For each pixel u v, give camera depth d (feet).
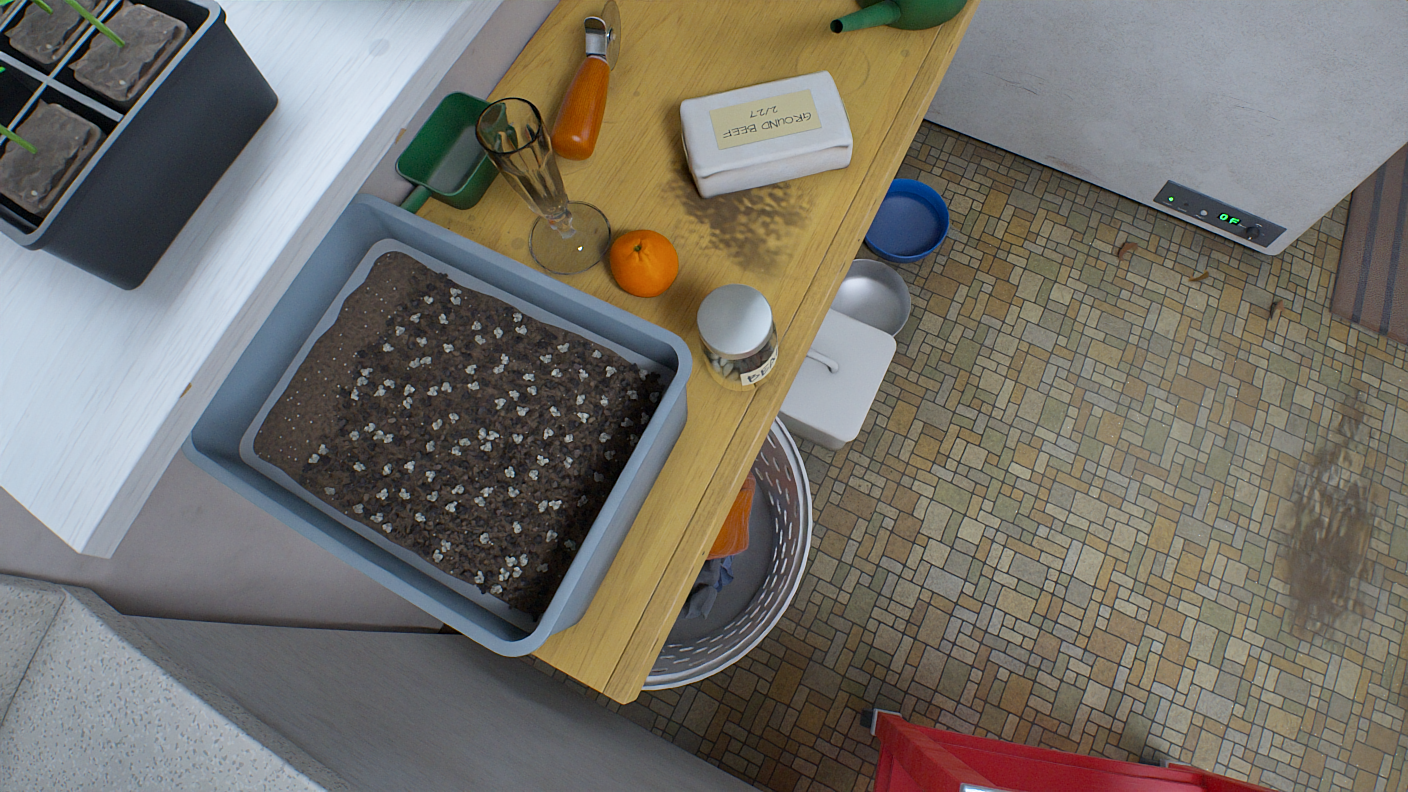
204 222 0.947
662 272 2.219
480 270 1.996
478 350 2.007
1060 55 4.311
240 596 2.421
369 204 1.973
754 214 2.420
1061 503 4.490
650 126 2.550
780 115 2.353
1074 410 4.689
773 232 2.396
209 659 1.929
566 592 1.622
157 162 0.864
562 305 1.931
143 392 0.865
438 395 1.955
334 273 2.021
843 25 2.065
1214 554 4.361
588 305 1.859
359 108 1.004
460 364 1.975
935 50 2.642
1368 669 4.092
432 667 3.114
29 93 0.947
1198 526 4.421
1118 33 4.000
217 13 0.854
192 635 2.014
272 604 2.597
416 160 2.414
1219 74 3.915
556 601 1.615
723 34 2.683
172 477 1.985
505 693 3.330
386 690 2.518
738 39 2.674
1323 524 4.396
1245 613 4.236
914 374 4.790
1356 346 4.797
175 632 1.962
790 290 2.328
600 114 2.371
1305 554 4.337
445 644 3.635
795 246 2.382
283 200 0.956
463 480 1.869
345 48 1.042
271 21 1.066
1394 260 4.996
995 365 4.802
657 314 2.308
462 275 2.077
